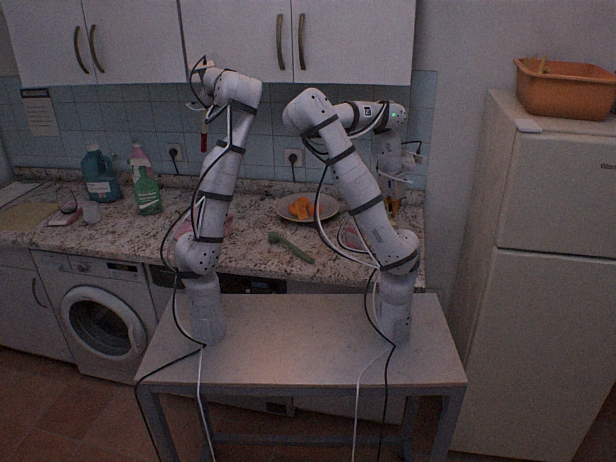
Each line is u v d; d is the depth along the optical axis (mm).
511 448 1727
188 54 1522
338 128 1019
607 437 1842
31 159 2363
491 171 1454
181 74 1566
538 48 1543
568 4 1443
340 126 1027
